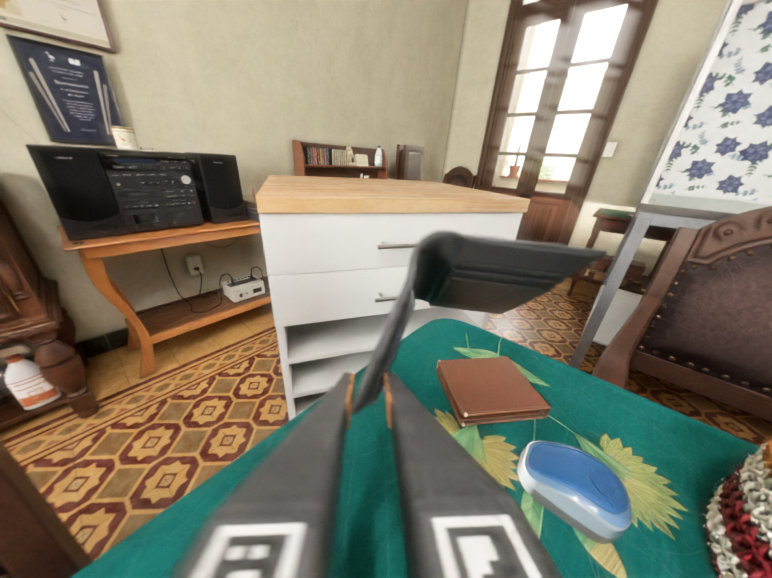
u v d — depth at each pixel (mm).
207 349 1491
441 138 3128
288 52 1633
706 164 1593
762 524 175
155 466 933
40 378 998
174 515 211
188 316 1427
